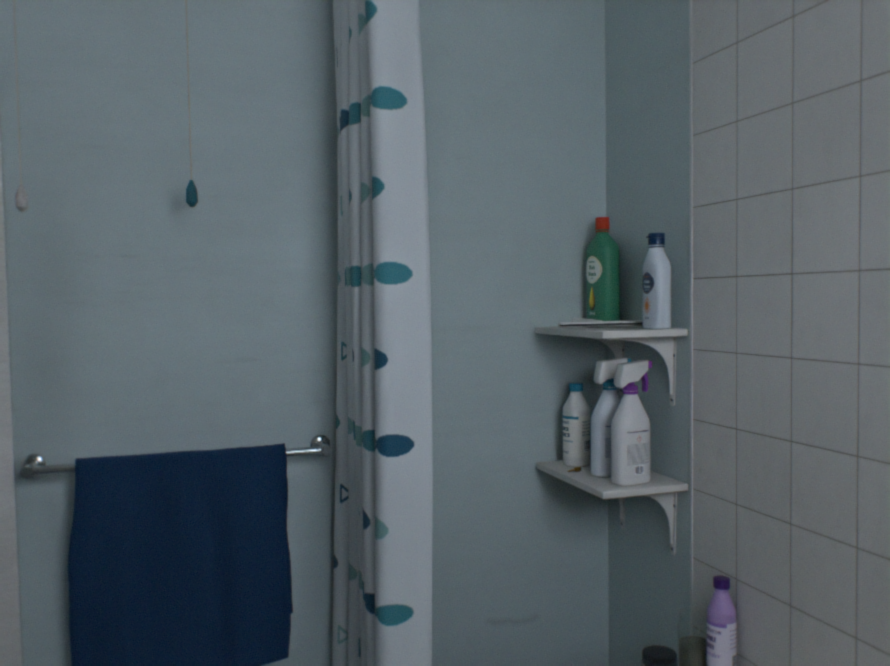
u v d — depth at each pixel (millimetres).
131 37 1713
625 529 2034
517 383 2021
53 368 1692
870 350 1295
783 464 1490
